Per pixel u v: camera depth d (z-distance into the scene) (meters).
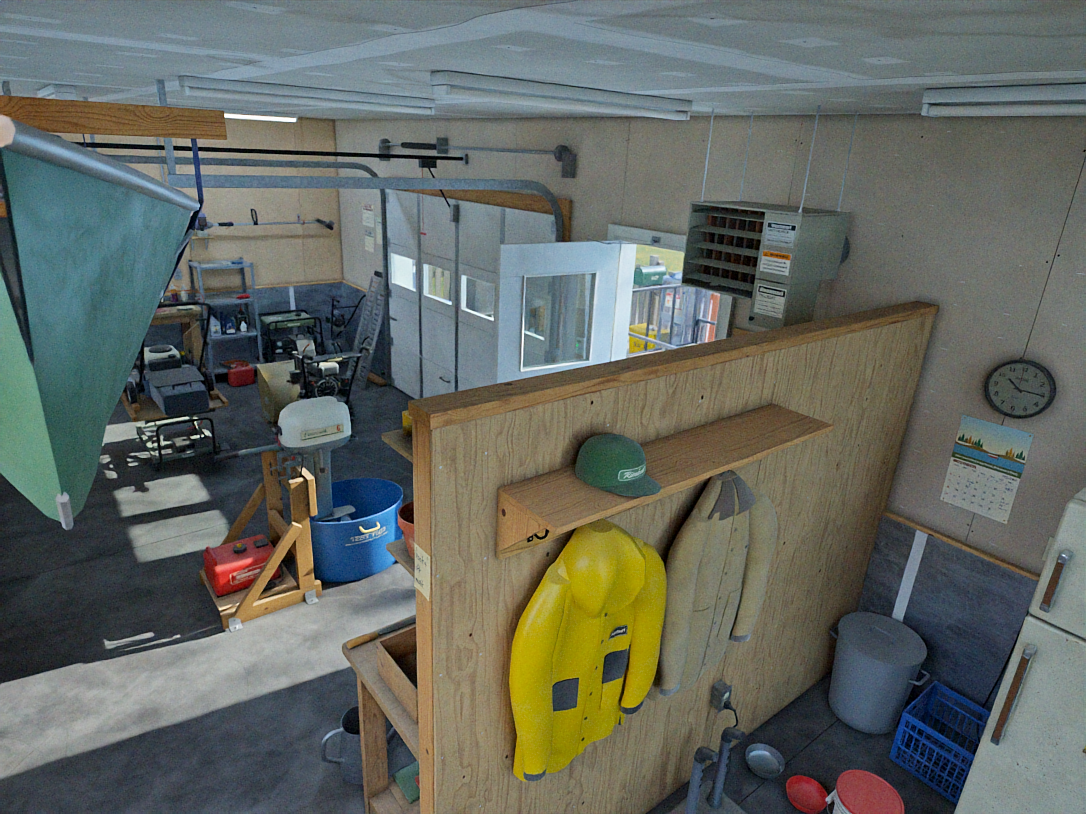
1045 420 2.812
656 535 2.239
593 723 2.207
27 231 0.593
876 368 2.865
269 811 2.759
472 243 5.830
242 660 3.546
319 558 4.132
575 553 1.857
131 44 1.920
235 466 5.624
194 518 4.834
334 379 6.023
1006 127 2.734
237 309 7.736
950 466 3.141
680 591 2.190
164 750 3.008
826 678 3.620
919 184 3.028
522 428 1.723
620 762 2.557
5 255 2.775
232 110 6.214
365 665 2.337
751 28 1.254
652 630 2.129
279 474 3.875
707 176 3.908
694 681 2.527
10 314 0.594
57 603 3.903
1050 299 2.723
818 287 3.176
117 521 4.750
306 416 3.846
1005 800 2.489
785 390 2.462
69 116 1.386
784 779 3.015
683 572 2.165
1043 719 2.338
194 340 7.060
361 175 7.490
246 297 7.414
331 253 8.235
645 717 2.569
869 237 3.244
